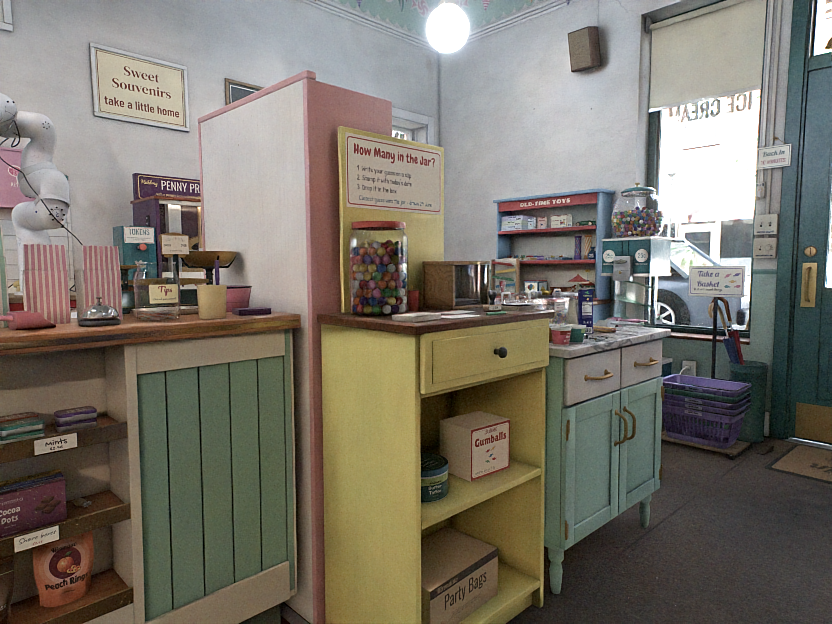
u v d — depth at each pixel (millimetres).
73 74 3203
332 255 1608
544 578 1900
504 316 1500
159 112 3521
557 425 1746
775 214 3342
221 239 1943
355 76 4560
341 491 1541
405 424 1337
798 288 3315
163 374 1351
